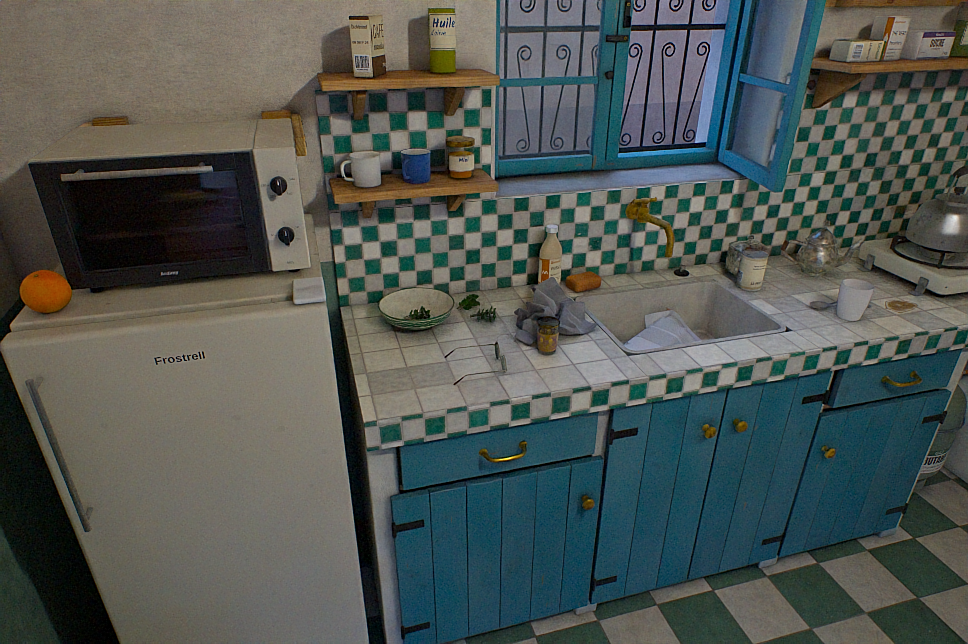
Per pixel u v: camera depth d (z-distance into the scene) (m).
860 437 1.889
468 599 1.730
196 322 1.141
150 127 1.351
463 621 1.765
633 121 7.030
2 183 1.499
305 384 1.256
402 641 1.765
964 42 1.905
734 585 2.040
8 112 1.440
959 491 2.427
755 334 1.716
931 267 1.954
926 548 2.180
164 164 1.136
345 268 1.815
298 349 1.217
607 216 1.976
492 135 1.774
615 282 2.028
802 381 1.707
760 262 1.927
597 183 1.987
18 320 1.128
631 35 6.595
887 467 1.997
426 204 1.796
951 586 2.039
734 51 2.072
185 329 1.138
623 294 1.963
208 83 1.524
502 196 1.872
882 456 1.963
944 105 2.144
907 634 1.886
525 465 1.564
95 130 1.319
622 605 1.970
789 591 2.020
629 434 1.613
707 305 2.060
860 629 1.901
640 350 1.638
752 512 1.909
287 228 1.240
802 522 2.005
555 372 1.546
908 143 2.175
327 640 1.600
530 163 2.019
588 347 1.655
